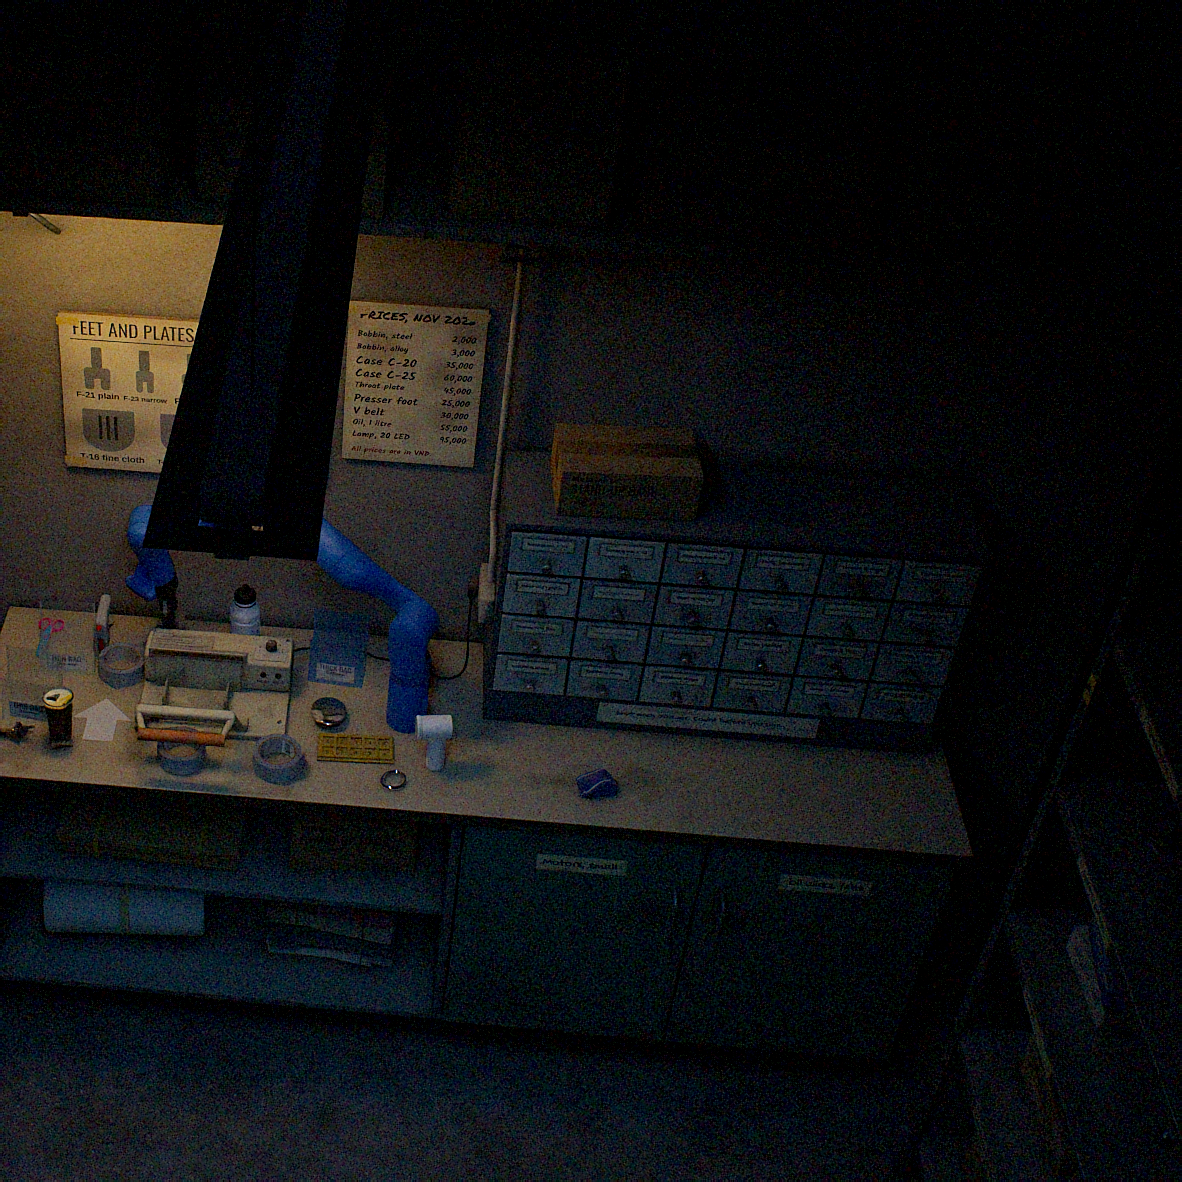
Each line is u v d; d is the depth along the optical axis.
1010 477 3.978
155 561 4.112
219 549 1.549
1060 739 4.761
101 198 3.392
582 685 4.065
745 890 3.999
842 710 4.039
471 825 3.943
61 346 3.987
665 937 4.080
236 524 1.554
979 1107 3.730
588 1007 4.286
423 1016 4.397
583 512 3.834
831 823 3.927
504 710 4.143
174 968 4.481
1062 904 4.663
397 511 4.188
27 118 3.318
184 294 3.894
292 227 1.915
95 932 4.504
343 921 4.416
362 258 3.802
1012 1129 3.689
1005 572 4.133
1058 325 3.746
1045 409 3.868
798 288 3.750
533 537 3.831
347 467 4.127
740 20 3.424
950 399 3.875
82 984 4.445
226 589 4.376
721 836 3.892
